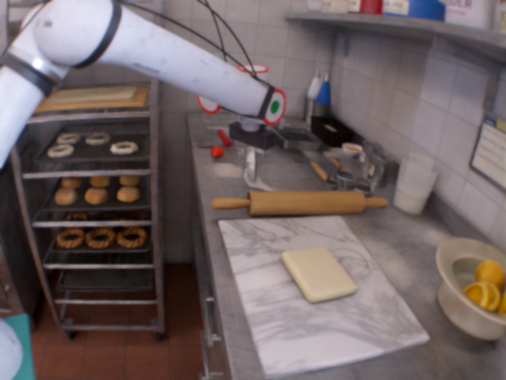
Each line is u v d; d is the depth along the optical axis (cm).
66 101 102.8
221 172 103.7
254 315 54.3
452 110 82.4
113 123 158.4
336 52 151.1
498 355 47.3
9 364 43.7
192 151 118.0
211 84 55.0
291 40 148.5
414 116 100.9
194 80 52.5
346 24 105.6
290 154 119.7
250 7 137.8
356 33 130.2
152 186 111.2
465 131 78.3
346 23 100.1
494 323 46.3
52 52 40.3
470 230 77.2
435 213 92.1
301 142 123.6
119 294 180.8
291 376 46.3
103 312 168.3
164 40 44.8
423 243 78.7
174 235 197.3
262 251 69.1
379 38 114.0
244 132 89.0
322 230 77.4
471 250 61.2
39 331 150.7
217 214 83.0
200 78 52.8
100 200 124.3
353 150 122.4
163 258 193.1
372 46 119.9
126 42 40.6
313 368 46.5
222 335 54.1
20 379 44.3
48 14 37.3
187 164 175.9
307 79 160.1
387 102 115.6
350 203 84.4
